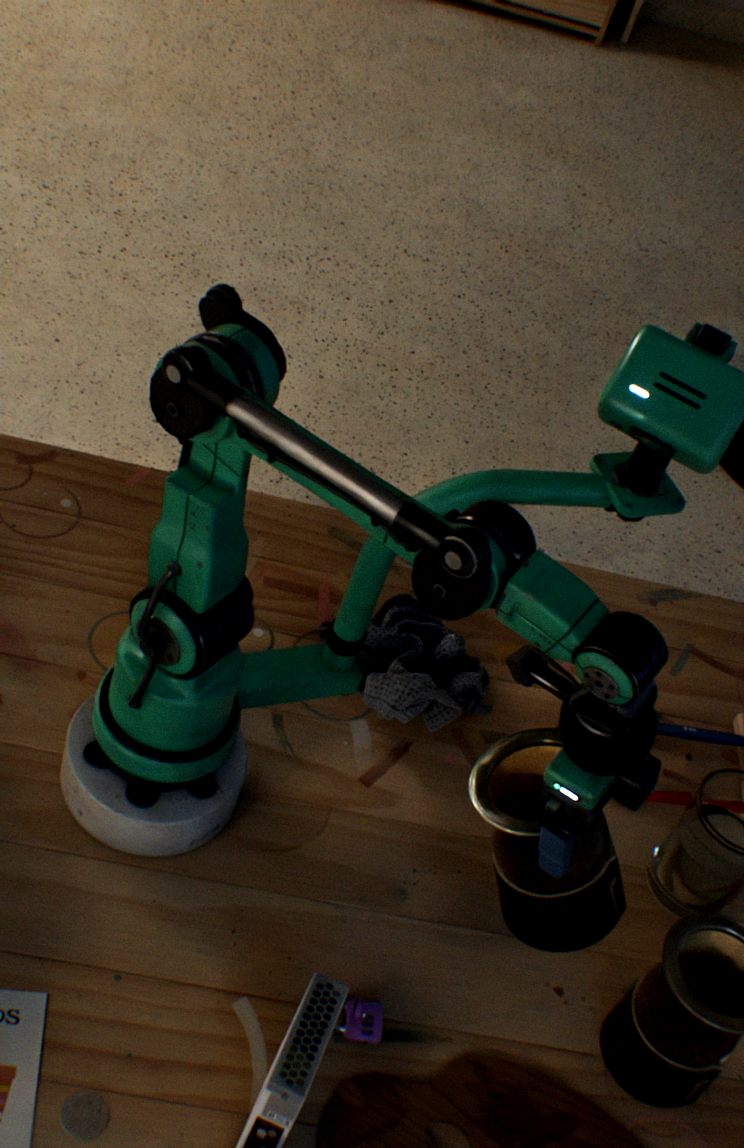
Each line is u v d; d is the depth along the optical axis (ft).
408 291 10.236
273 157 11.029
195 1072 3.294
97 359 8.852
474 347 9.967
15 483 4.443
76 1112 3.157
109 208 10.001
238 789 3.685
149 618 3.198
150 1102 3.219
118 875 3.596
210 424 2.859
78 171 10.220
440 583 2.625
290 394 9.097
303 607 4.392
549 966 3.732
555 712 4.358
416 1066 3.444
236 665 3.445
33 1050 3.228
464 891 3.826
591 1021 3.651
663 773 4.297
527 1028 3.591
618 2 14.669
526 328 10.295
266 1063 3.353
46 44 11.336
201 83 11.534
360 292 10.075
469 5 13.908
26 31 11.397
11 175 9.975
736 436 9.891
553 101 12.931
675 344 3.162
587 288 10.880
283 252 10.174
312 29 12.697
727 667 4.688
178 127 10.978
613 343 10.449
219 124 11.164
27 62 11.073
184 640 3.222
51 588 4.188
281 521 4.629
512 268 10.804
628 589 4.830
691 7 14.699
